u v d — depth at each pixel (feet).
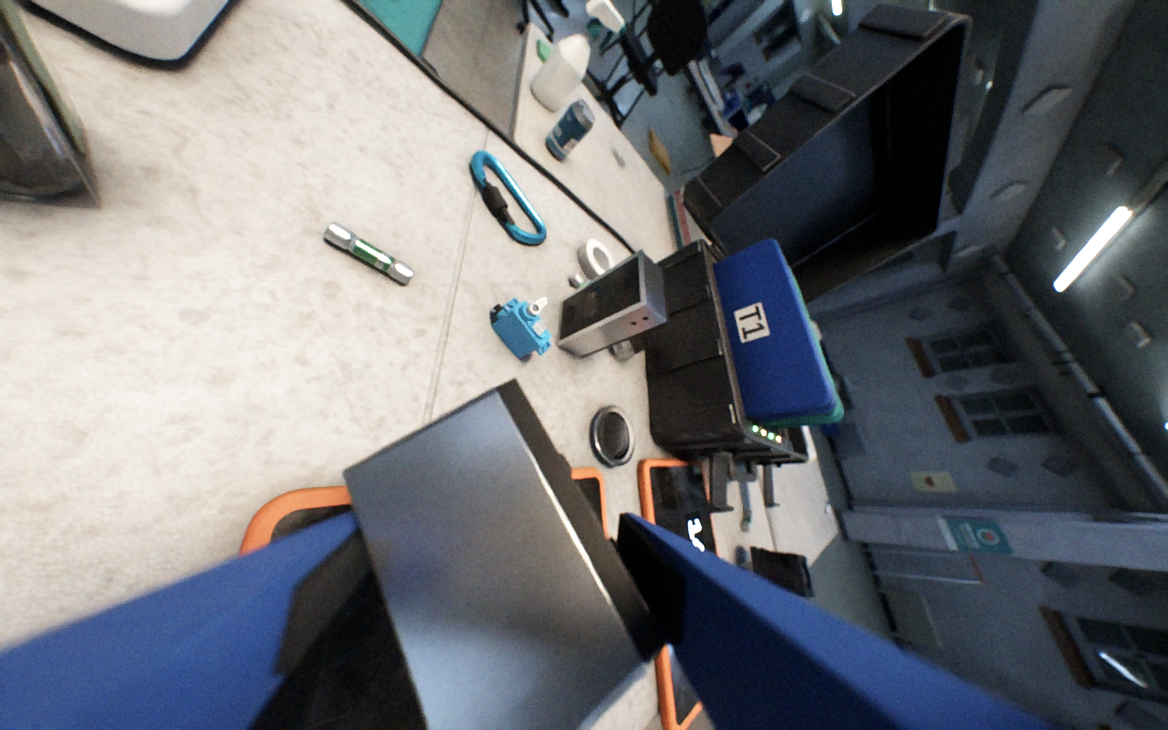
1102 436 17.623
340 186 0.687
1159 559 11.340
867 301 26.232
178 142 0.516
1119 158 11.830
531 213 1.132
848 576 15.535
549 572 0.188
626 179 3.473
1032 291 19.801
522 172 1.206
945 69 1.157
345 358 0.600
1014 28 10.941
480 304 0.874
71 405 0.378
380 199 0.747
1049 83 11.783
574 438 0.993
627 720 0.831
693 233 3.902
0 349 0.356
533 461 0.212
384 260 0.672
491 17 5.866
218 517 0.435
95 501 0.372
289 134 0.642
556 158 2.438
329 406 0.561
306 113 0.679
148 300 0.445
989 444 20.357
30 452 0.352
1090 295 15.676
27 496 0.344
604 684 0.171
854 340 27.068
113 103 0.475
